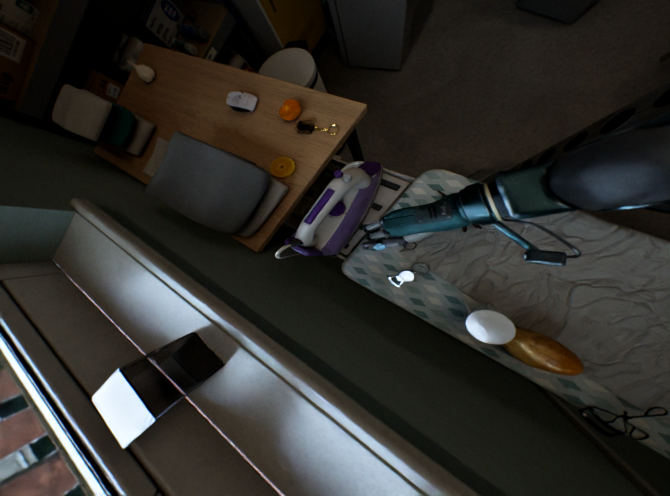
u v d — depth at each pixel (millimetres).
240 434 232
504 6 1051
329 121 446
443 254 329
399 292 351
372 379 279
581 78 954
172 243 388
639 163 109
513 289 300
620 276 265
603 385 268
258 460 224
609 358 267
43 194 350
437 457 211
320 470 202
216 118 548
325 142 449
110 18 887
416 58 1182
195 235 470
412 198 346
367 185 319
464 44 1106
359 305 512
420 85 1174
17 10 629
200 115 566
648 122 346
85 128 509
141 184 662
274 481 218
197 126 569
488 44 1072
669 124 333
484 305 309
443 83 1136
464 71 1105
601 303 270
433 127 1150
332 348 304
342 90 1320
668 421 250
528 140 1014
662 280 253
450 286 327
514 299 299
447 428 255
